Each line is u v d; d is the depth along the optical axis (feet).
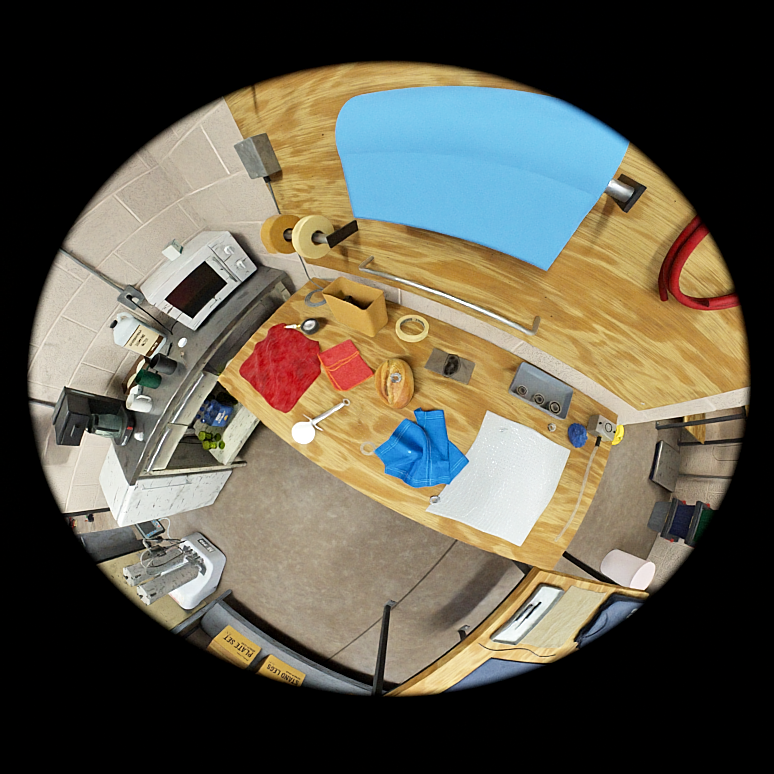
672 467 2.837
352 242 1.429
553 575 1.118
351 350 1.873
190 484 2.915
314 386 1.818
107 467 1.791
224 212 1.683
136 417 1.849
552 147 0.192
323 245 1.283
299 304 2.222
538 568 1.218
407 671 1.708
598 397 1.525
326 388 1.802
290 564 3.301
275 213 1.477
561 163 0.214
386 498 1.427
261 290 2.417
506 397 1.653
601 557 2.553
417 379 1.774
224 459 3.605
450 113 0.214
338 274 2.149
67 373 1.142
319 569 3.260
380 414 1.685
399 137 0.316
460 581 2.965
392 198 0.554
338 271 2.089
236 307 2.348
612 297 0.703
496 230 0.501
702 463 2.144
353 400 1.745
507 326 1.456
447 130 0.258
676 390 0.728
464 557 3.219
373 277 1.777
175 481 2.530
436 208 0.528
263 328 2.138
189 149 0.705
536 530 1.188
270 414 1.746
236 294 2.465
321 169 0.813
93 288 1.151
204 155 0.795
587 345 1.086
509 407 1.619
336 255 1.688
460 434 1.575
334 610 2.754
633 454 3.493
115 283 1.418
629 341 0.813
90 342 1.391
